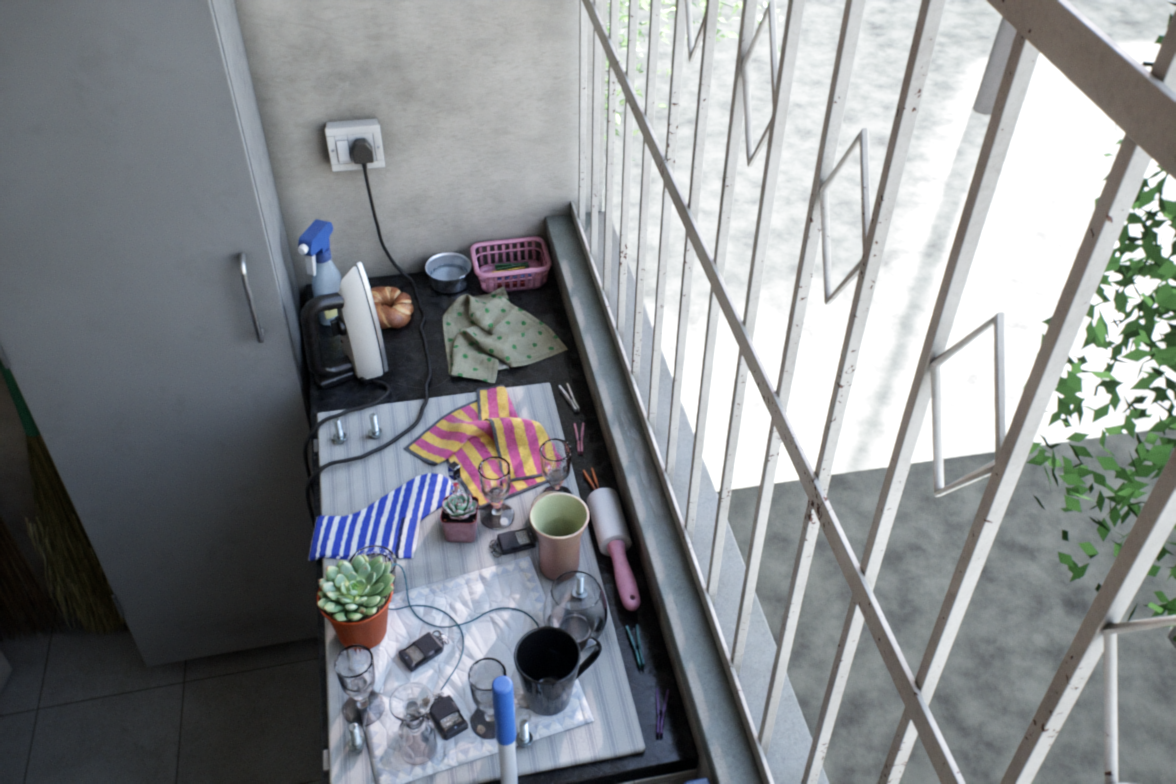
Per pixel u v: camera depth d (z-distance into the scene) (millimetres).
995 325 726
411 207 2204
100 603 2594
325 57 1966
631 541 1766
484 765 1513
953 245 760
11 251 1773
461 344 2125
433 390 2054
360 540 1779
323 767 1518
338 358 2068
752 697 1489
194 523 2256
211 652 2542
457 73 2034
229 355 1990
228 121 1695
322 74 1986
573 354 2130
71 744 2479
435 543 1782
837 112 934
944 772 878
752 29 1123
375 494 1855
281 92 1993
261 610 2480
